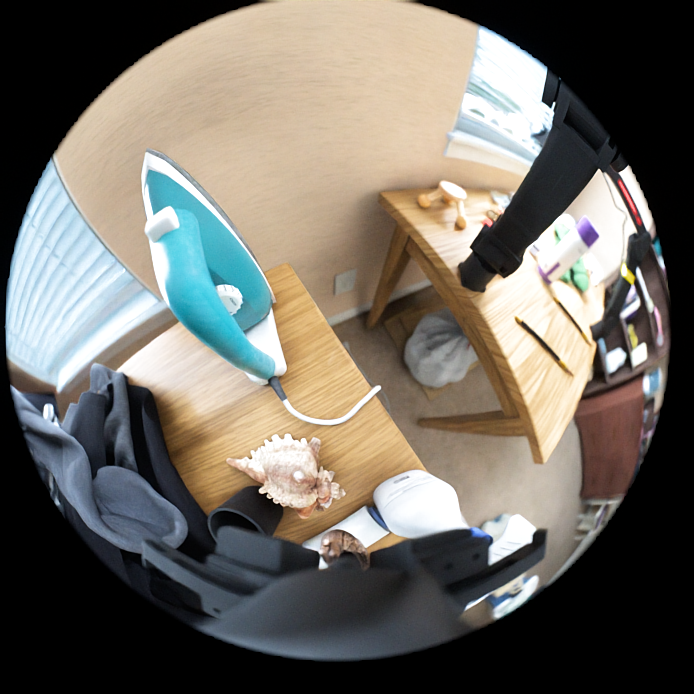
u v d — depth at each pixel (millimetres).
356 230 577
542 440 217
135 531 52
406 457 242
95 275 253
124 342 429
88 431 96
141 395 240
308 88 179
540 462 205
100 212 151
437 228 391
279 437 248
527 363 277
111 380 189
